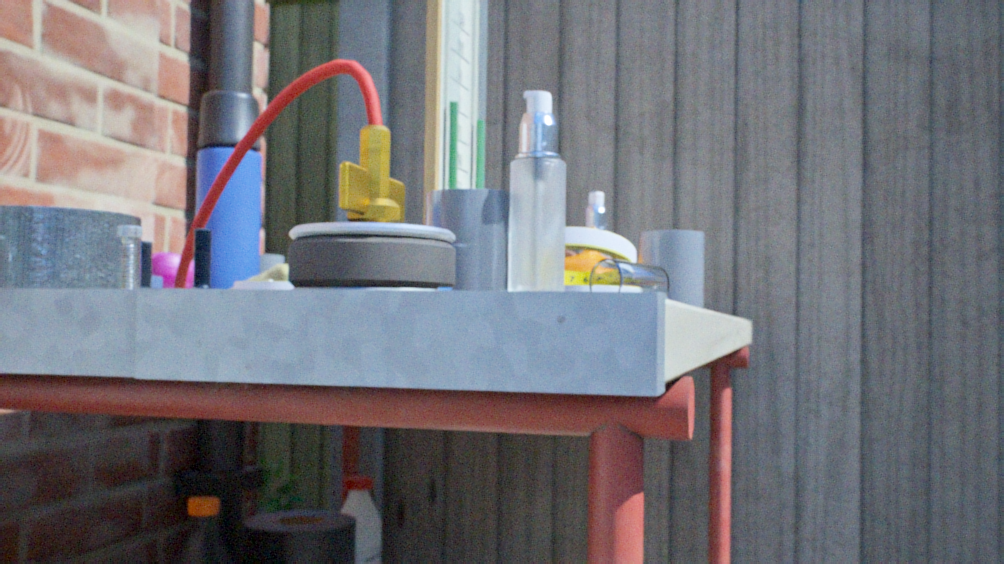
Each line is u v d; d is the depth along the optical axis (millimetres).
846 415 1649
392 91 1890
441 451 1832
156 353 425
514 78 1824
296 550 1260
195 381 585
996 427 1587
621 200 1765
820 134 1677
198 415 593
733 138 1709
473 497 1817
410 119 1875
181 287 690
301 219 3144
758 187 1701
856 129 1657
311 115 3143
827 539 1653
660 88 1747
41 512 1146
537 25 1811
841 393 1652
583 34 1790
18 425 1109
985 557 1586
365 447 1851
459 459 1829
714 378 1469
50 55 1147
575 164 1787
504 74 1831
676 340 444
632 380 371
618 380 372
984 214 1602
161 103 1362
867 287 1652
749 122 1709
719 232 1713
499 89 1824
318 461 3096
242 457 1420
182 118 1405
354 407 557
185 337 422
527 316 382
